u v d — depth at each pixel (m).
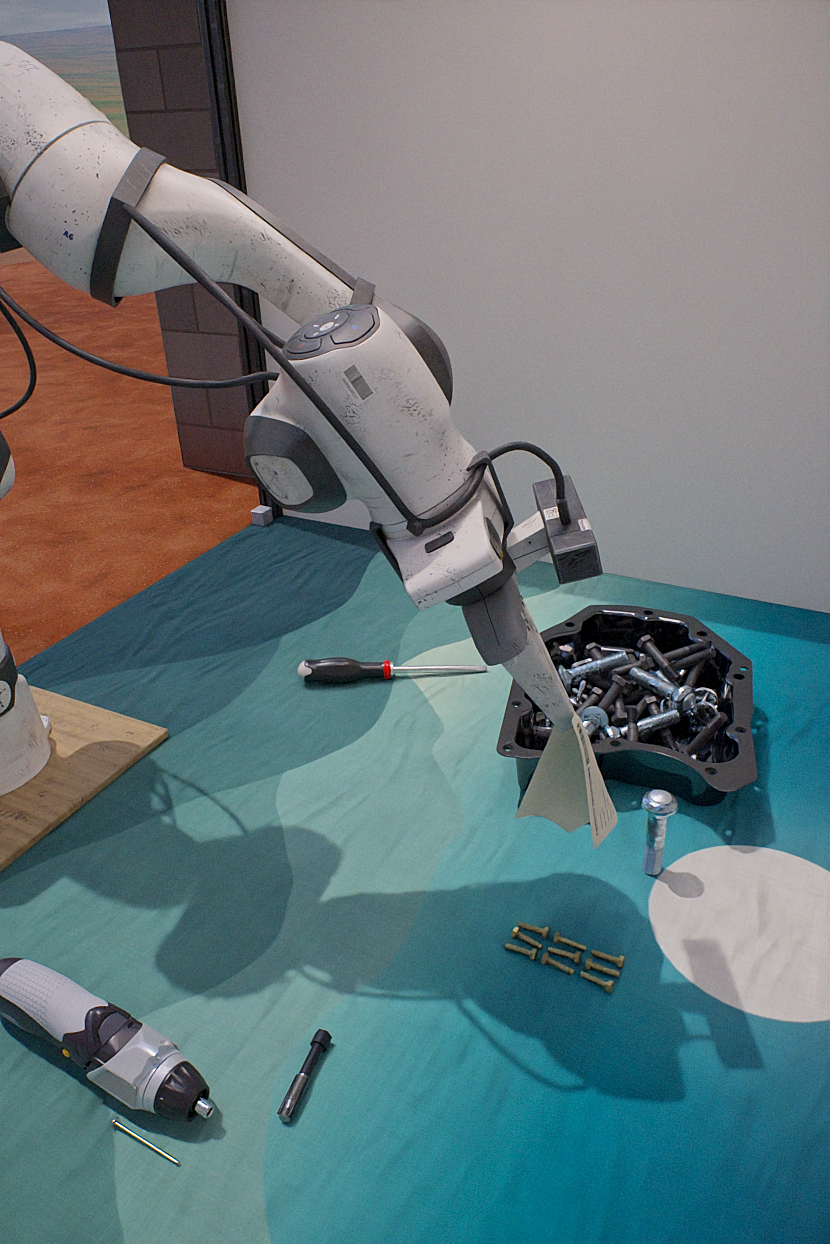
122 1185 0.661
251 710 1.180
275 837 0.972
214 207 0.684
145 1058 0.688
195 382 0.660
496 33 1.205
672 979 0.798
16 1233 0.636
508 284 1.346
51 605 3.072
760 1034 0.748
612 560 1.467
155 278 0.698
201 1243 0.626
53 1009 0.725
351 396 0.586
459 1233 0.625
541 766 0.778
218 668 1.272
